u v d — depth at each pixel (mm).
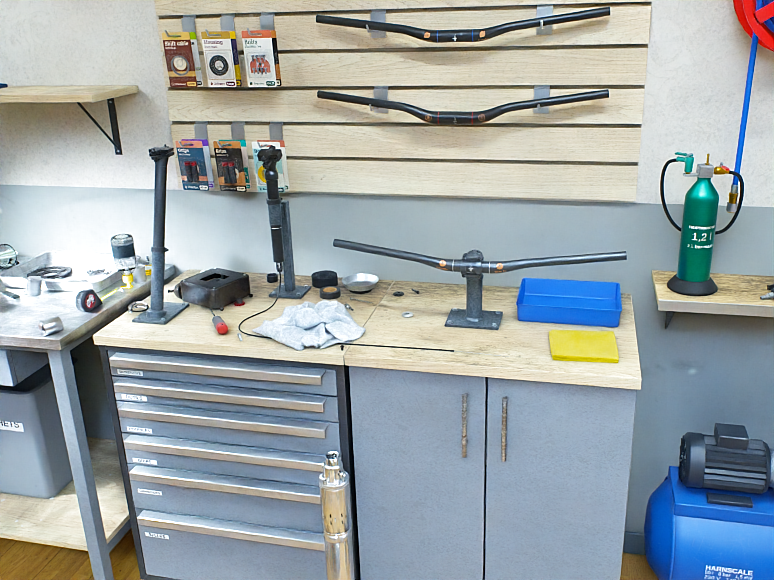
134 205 2484
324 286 2299
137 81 2332
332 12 2118
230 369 1940
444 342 1922
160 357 2013
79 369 2774
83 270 2483
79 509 2428
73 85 2383
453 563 2026
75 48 2343
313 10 2115
